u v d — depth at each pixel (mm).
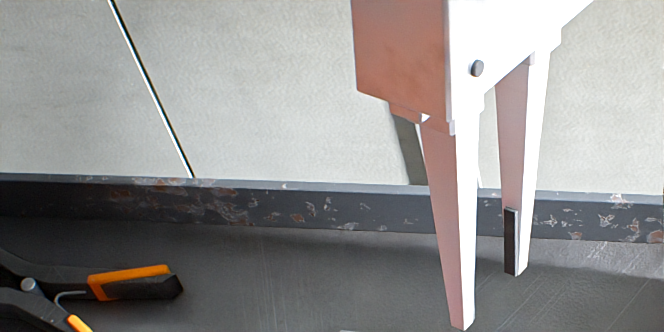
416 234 862
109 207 876
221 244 873
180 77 992
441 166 547
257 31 942
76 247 882
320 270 857
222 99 1009
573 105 972
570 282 837
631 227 832
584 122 987
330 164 1063
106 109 1033
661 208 812
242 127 1035
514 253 618
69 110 1039
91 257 878
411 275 849
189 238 877
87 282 846
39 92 1024
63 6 939
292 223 868
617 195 814
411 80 500
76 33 962
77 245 883
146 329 850
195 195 854
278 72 977
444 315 835
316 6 915
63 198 872
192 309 853
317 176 1078
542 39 538
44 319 836
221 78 989
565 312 828
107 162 1092
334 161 1059
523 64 564
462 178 549
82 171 1106
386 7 488
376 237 864
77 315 859
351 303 844
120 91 1013
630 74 938
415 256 855
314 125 1024
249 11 925
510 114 581
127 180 852
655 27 896
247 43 953
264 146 1052
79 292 853
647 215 819
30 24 958
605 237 843
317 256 862
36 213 891
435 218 567
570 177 1043
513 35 519
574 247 847
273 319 845
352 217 855
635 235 838
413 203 836
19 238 890
